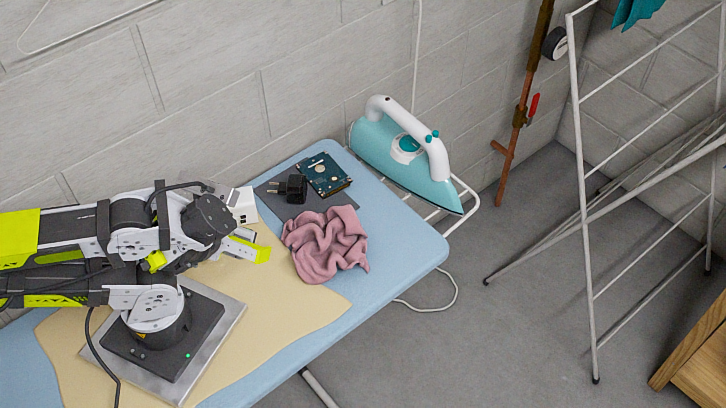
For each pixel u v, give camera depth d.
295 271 1.143
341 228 1.162
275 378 1.025
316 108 1.462
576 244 2.242
